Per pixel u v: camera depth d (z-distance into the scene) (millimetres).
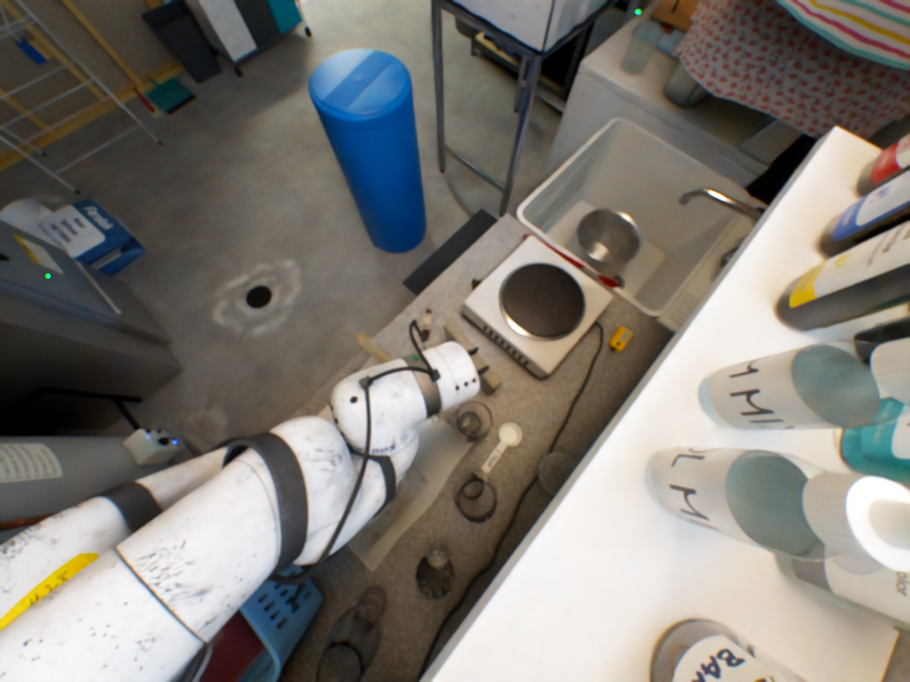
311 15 2574
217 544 176
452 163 2099
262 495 199
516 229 850
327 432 247
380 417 291
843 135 344
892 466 210
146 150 2097
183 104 2233
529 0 1014
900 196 241
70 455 1017
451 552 610
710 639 180
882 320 274
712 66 755
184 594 160
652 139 1020
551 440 678
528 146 2156
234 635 488
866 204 268
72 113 2138
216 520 182
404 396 302
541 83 2230
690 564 215
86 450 1076
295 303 1761
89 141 2115
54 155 2073
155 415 1560
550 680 194
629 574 212
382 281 1813
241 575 181
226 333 1700
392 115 1101
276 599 486
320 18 2563
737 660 163
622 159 1126
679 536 220
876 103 641
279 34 2341
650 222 1215
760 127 912
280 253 1862
